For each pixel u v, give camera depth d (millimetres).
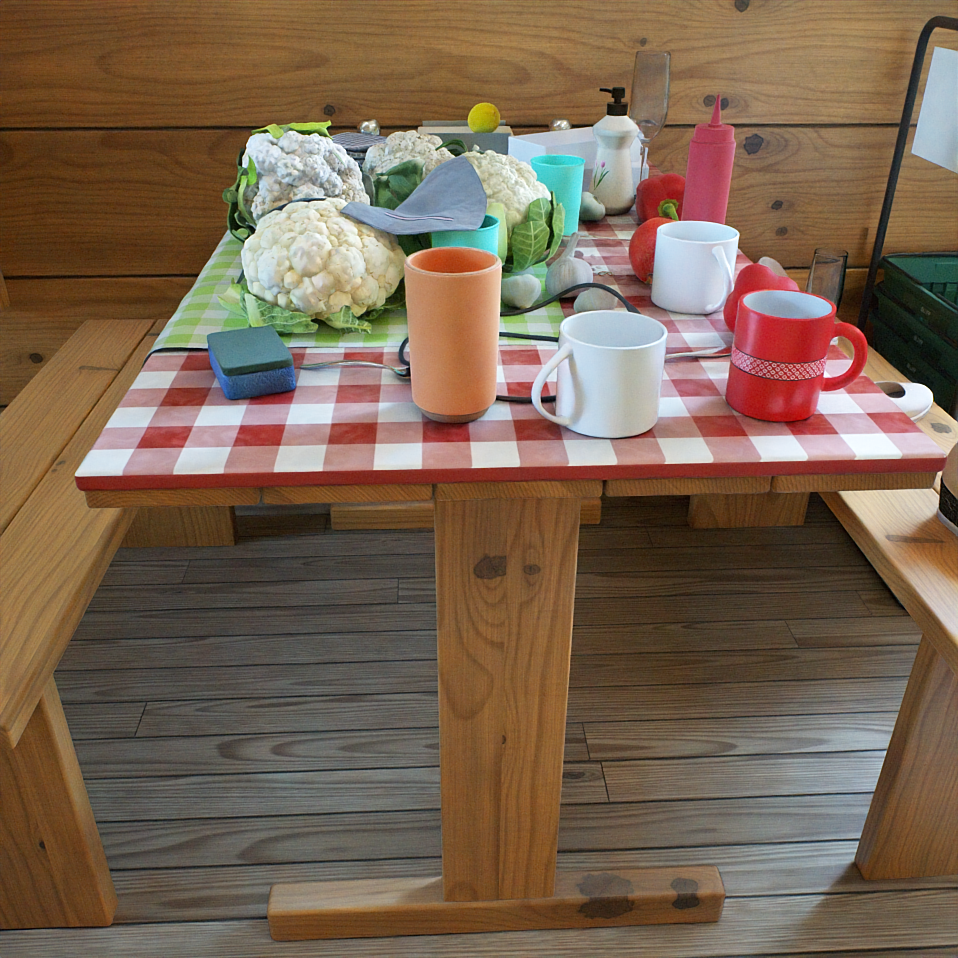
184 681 1623
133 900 1255
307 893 1197
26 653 999
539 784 1088
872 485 789
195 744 1497
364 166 1372
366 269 975
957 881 1285
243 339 902
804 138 1826
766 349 796
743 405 831
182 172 1798
